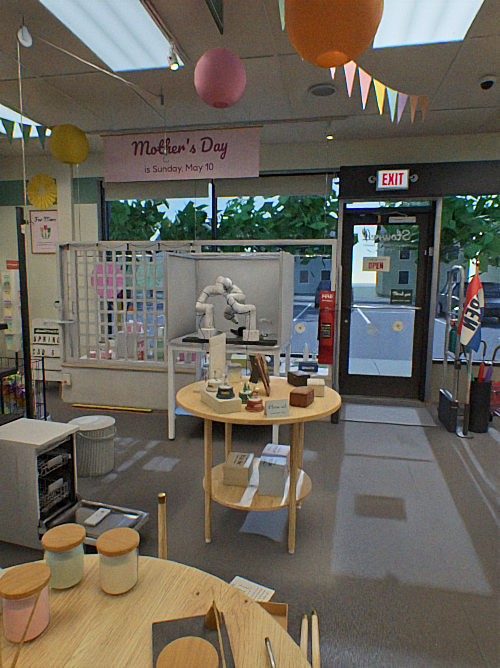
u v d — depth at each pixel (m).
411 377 5.097
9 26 2.677
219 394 2.073
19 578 0.763
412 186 4.568
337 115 4.074
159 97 3.466
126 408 4.592
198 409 2.101
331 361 4.186
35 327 5.127
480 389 3.961
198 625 0.782
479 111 3.942
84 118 4.216
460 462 3.358
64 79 3.386
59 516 2.285
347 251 5.075
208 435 2.236
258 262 4.169
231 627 0.790
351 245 5.059
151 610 0.828
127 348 4.630
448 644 1.676
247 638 0.766
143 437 3.817
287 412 2.011
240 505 2.185
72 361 4.805
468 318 3.693
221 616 0.804
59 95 3.687
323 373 4.386
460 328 3.887
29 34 2.581
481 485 2.984
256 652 0.738
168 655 0.600
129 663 0.714
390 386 5.154
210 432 2.239
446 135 4.577
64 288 4.722
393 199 4.784
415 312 5.009
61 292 4.705
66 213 5.470
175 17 2.567
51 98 3.751
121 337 4.629
